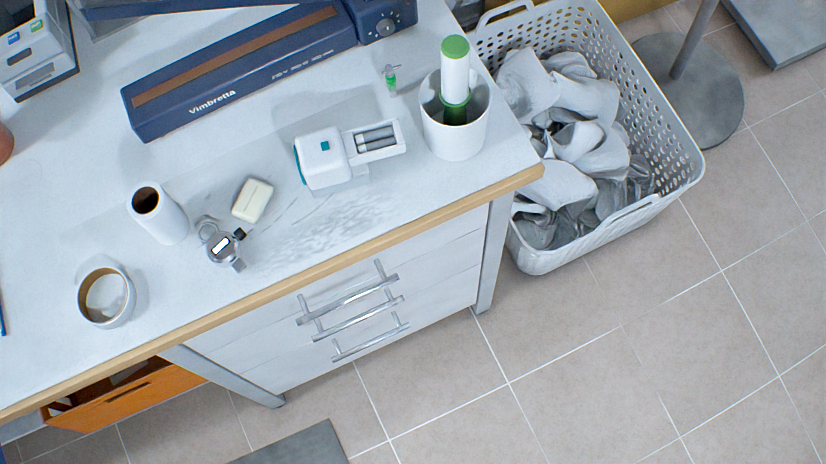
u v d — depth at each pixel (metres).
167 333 0.936
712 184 1.938
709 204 1.918
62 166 1.028
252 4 0.901
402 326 1.421
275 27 1.022
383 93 1.043
